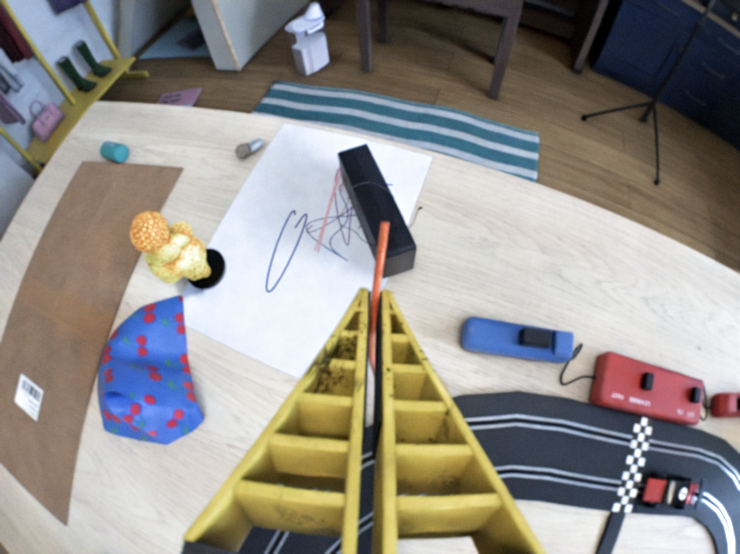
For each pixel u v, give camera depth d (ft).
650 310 1.251
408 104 4.167
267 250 1.445
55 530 0.942
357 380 0.356
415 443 0.361
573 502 0.970
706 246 3.253
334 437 0.358
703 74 3.319
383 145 1.633
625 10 3.291
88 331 1.326
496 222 1.448
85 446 1.128
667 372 1.050
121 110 1.955
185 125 1.801
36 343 1.308
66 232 1.560
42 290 1.426
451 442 0.323
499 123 4.000
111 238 1.515
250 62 4.825
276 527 0.279
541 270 1.354
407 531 0.269
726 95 3.299
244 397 1.219
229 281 1.399
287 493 0.239
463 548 0.966
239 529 0.255
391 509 0.233
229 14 4.230
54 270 1.469
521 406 1.133
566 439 1.068
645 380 1.025
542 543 0.940
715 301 1.231
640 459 0.992
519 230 1.429
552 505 0.997
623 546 0.875
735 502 0.800
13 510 0.946
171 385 1.105
